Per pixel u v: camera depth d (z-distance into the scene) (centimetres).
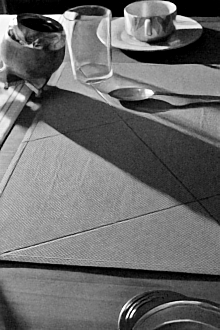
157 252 49.5
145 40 90.0
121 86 78.1
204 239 50.6
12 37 70.9
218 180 58.0
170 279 46.9
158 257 48.9
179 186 57.6
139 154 63.1
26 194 58.0
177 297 41.8
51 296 46.2
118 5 320.8
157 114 70.7
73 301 45.6
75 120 70.7
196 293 45.5
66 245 51.0
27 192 58.3
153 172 60.0
